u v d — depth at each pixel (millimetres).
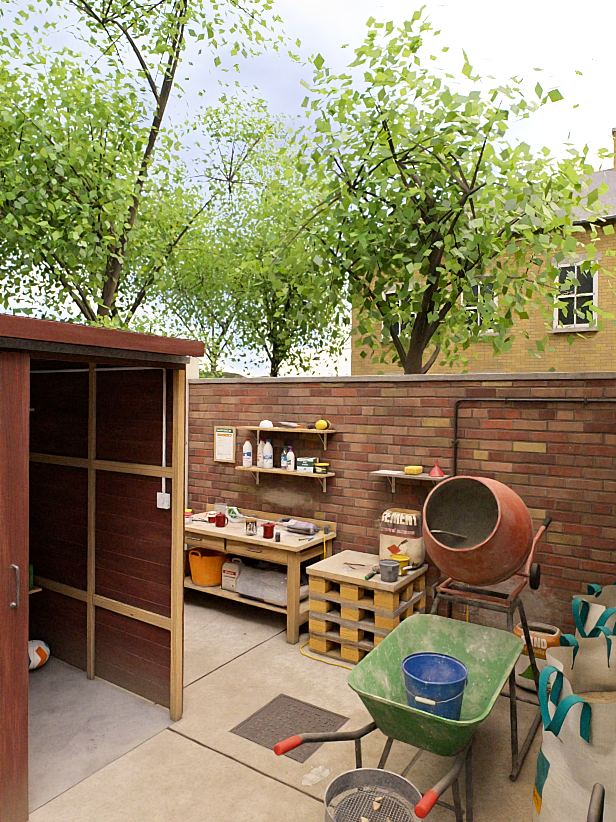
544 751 2297
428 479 3995
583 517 3636
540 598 3777
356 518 4555
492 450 3958
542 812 2214
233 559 4812
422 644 3032
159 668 3289
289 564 4215
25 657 2350
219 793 2580
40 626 3969
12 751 2307
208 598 5159
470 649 2926
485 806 2515
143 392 3358
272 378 5007
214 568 4853
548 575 3754
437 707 2476
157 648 3297
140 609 3364
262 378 5069
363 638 3926
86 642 3674
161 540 3275
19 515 2319
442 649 2984
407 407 4313
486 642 2918
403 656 2920
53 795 2542
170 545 3234
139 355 2857
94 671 3629
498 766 2799
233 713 3253
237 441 5251
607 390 3554
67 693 3439
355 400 4559
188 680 3634
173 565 3155
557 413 3717
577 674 2609
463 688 2529
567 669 2495
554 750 2239
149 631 3335
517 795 2587
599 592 3280
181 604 3174
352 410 4574
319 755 2872
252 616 4740
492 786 2649
